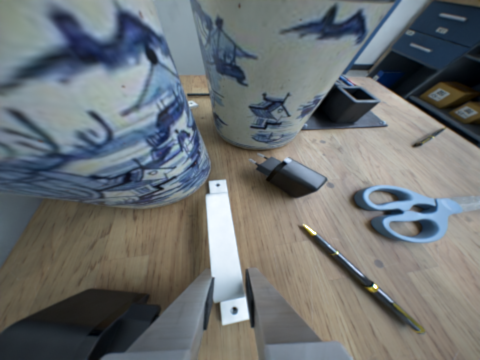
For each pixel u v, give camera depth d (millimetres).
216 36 85
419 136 239
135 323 77
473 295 118
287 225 140
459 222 154
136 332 75
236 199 152
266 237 133
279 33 73
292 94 109
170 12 289
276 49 80
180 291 107
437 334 103
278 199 156
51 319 70
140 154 64
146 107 53
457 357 97
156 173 82
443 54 918
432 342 101
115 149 54
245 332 97
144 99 50
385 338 100
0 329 91
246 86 106
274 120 136
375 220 144
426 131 249
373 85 346
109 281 108
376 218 145
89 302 85
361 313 107
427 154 214
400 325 104
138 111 51
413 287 118
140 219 134
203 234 131
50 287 104
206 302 66
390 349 97
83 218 132
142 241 124
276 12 66
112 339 73
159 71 52
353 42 84
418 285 119
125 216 135
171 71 60
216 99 137
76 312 76
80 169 53
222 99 130
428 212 150
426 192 174
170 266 115
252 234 133
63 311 76
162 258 118
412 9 1709
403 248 135
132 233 127
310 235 136
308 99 119
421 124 261
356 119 235
